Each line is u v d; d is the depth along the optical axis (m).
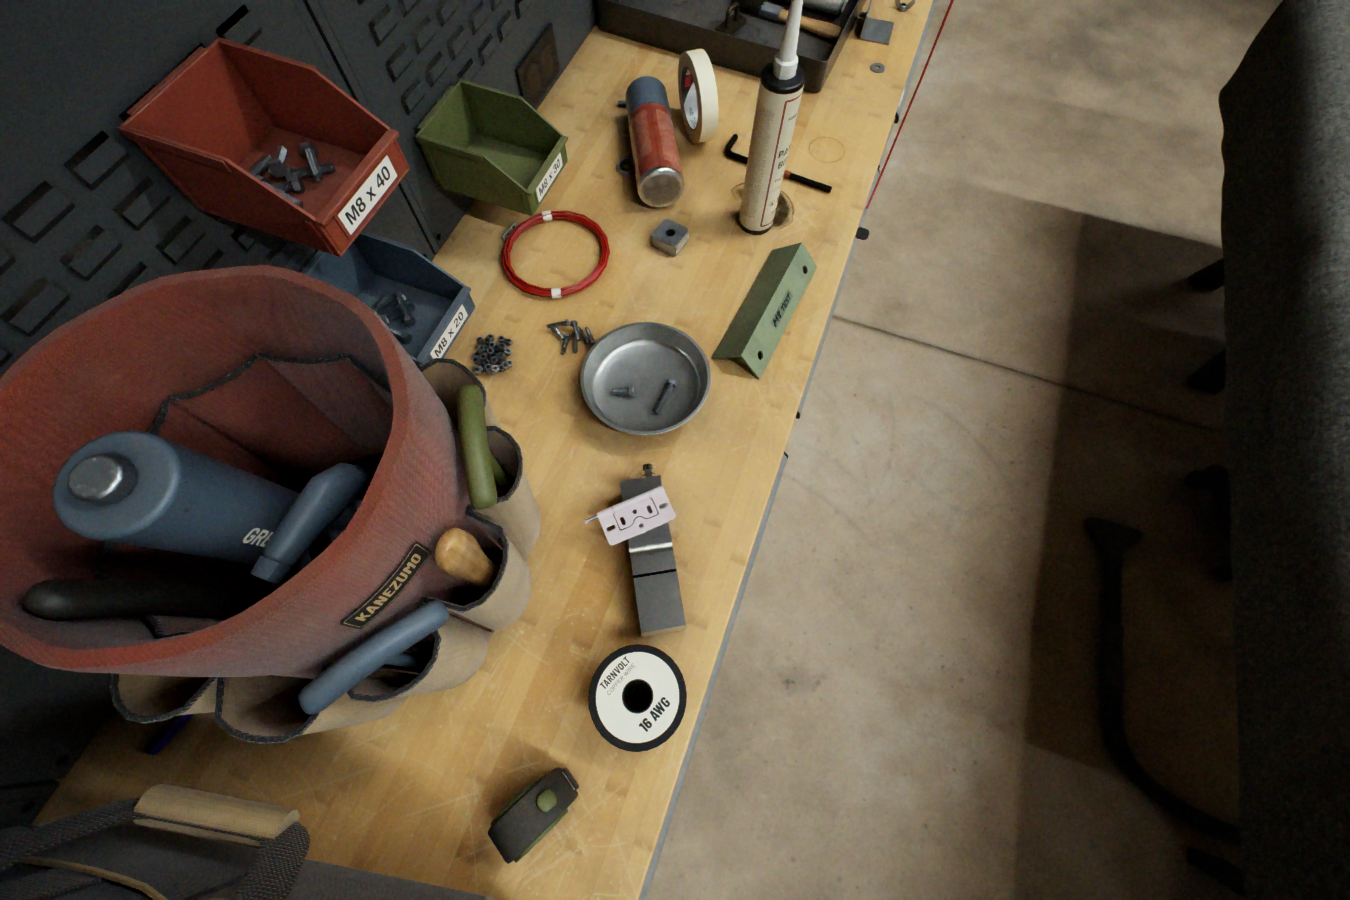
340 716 0.411
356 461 0.585
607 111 0.933
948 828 1.353
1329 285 1.020
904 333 1.909
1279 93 1.306
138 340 0.375
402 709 0.579
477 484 0.388
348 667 0.350
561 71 0.962
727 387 0.731
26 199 0.452
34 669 0.494
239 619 0.283
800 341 0.759
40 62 0.375
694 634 0.610
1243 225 1.270
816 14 1.033
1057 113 2.339
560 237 0.827
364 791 0.551
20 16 0.361
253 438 0.477
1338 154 1.126
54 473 0.358
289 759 0.561
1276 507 0.955
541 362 0.743
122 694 0.384
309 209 0.484
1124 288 1.989
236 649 0.293
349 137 0.496
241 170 0.410
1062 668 1.496
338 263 0.638
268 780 0.554
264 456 0.499
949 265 2.025
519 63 0.847
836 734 1.429
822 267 0.809
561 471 0.683
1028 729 1.438
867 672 1.487
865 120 0.929
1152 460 1.733
